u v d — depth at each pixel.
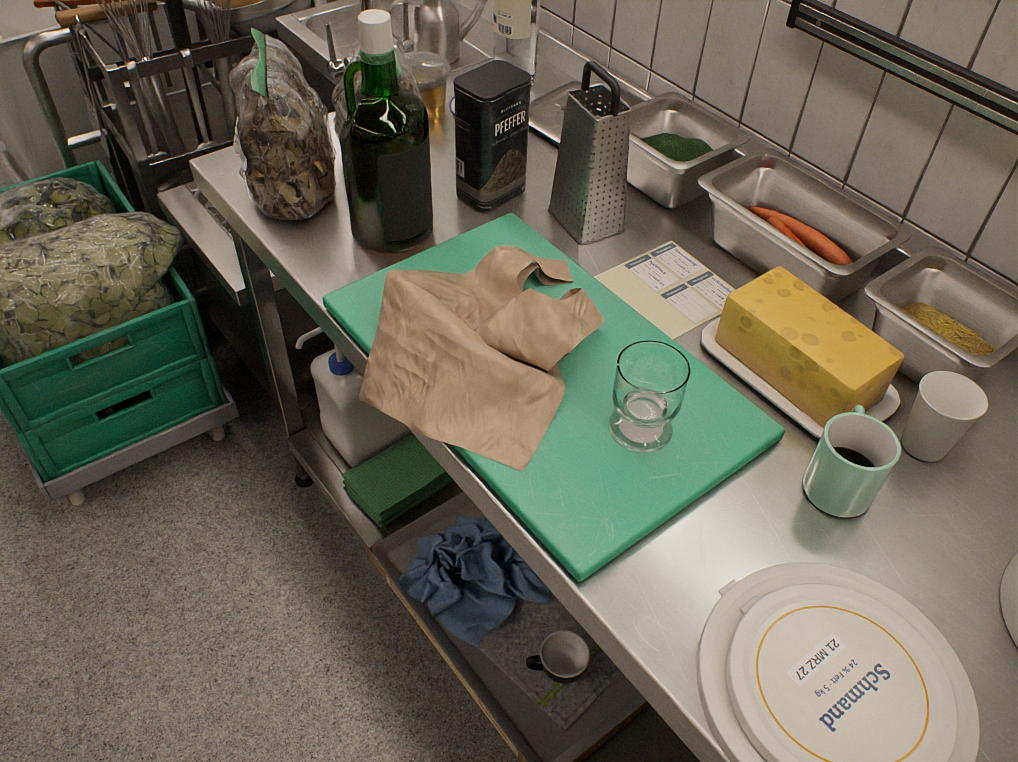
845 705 0.793
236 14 1.821
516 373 1.011
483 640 1.532
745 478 1.004
